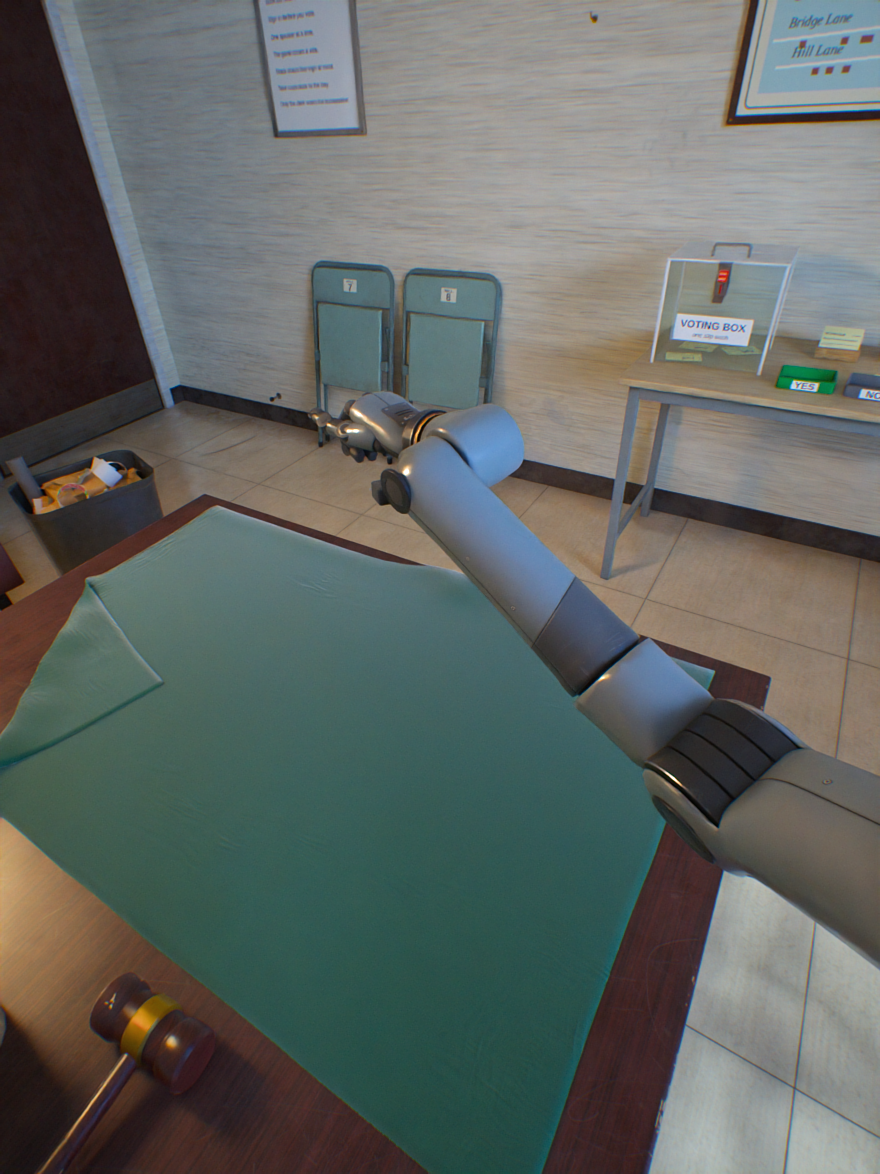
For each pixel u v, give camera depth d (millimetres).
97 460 2078
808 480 2238
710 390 1694
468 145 2245
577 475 2712
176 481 3018
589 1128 484
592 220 2162
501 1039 532
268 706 844
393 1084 511
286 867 662
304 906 629
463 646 920
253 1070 523
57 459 3282
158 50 2700
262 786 744
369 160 2466
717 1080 1095
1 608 1330
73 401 3313
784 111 1755
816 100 1709
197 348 3579
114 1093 494
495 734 789
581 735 782
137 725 828
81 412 3365
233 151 2769
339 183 2584
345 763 765
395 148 2387
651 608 2110
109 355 3408
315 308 2925
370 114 2369
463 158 2277
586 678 464
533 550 501
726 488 2408
